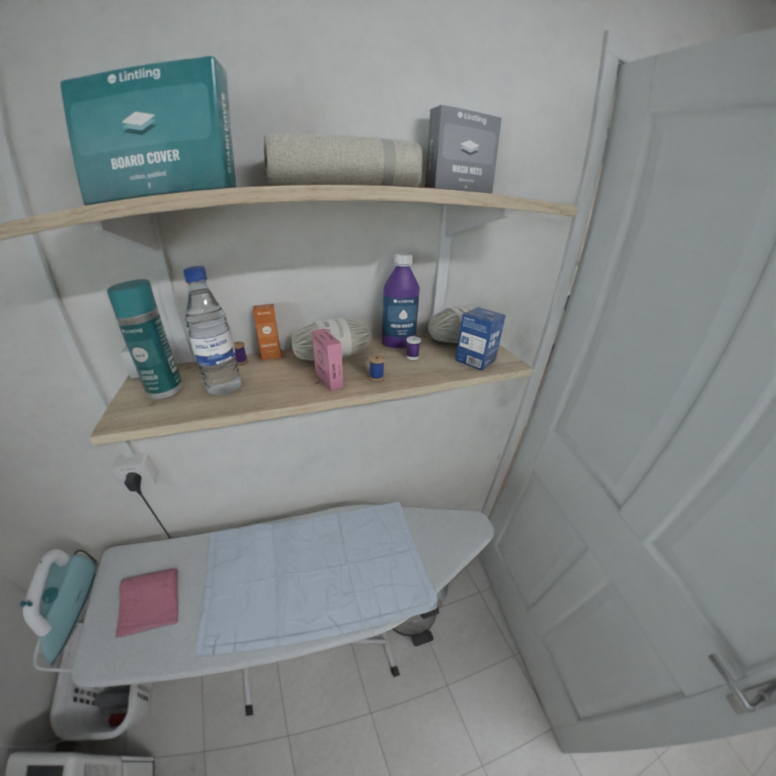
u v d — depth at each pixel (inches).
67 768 16.89
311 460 34.89
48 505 26.81
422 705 39.80
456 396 36.48
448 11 15.94
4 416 20.77
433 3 15.45
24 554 29.02
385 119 19.37
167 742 31.52
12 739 19.79
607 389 29.56
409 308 25.05
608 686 27.02
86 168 11.43
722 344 18.36
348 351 23.89
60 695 28.23
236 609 24.85
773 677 12.19
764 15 18.65
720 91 13.76
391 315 25.27
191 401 19.57
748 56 11.18
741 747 26.39
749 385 16.40
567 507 35.99
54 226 10.36
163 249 19.38
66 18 9.99
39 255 16.14
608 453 29.79
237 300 23.29
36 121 12.44
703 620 18.36
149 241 17.58
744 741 26.95
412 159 17.77
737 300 16.84
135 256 19.12
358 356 25.48
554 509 38.83
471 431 40.97
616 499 29.06
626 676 24.93
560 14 17.19
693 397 20.97
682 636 19.84
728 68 12.64
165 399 19.63
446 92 19.26
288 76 16.20
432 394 35.10
